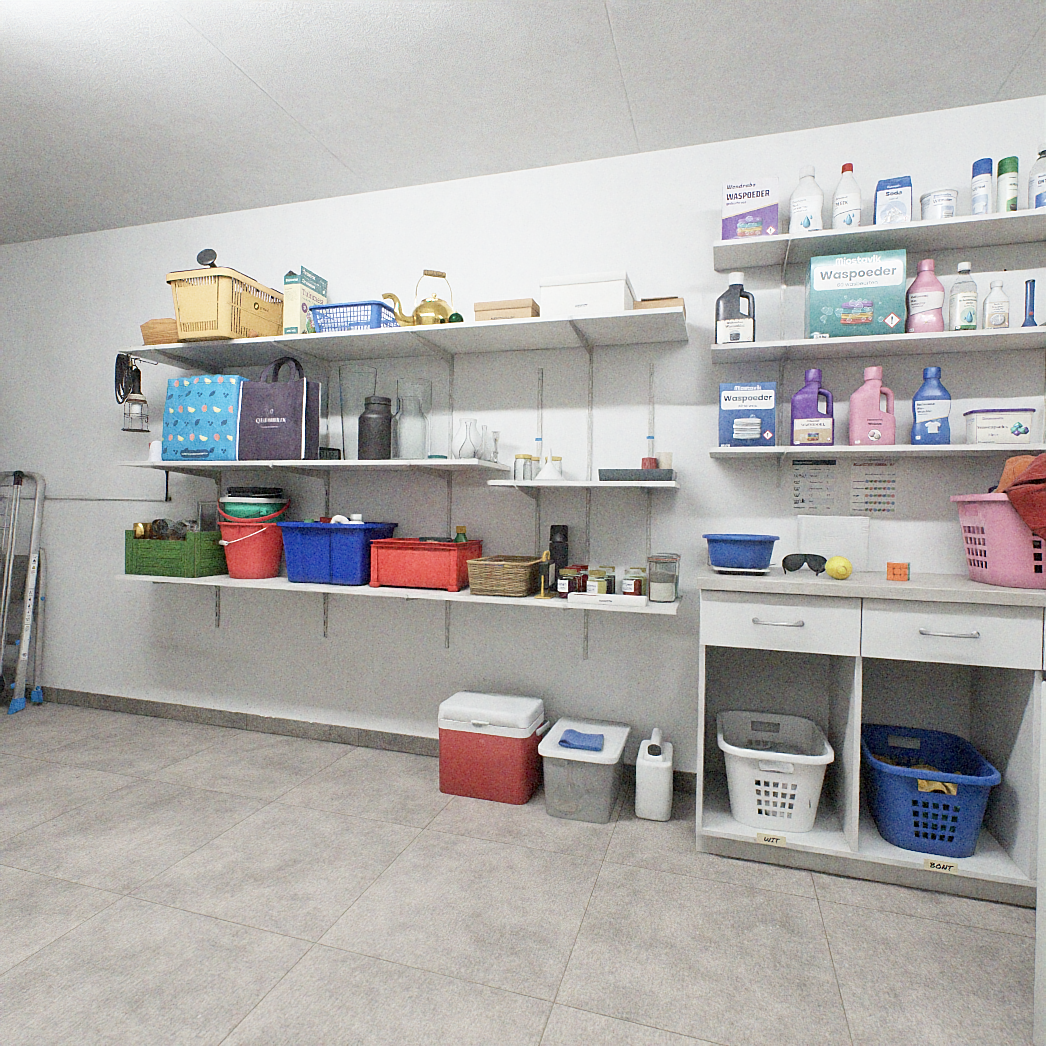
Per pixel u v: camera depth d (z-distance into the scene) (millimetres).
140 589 3364
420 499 2889
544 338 2532
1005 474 1960
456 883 1905
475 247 2805
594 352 2654
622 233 2618
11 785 2506
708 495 2524
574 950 1625
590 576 2350
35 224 3368
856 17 1867
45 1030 1350
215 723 3215
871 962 1601
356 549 2615
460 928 1702
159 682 3331
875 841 1999
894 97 2221
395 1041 1338
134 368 3369
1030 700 1817
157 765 2721
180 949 1603
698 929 1715
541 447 2722
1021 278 2216
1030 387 2210
